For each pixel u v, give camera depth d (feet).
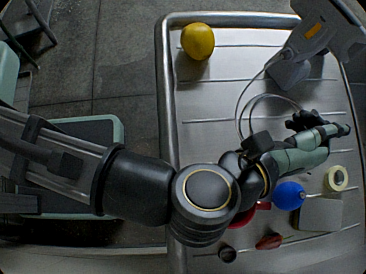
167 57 1.826
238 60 1.904
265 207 1.389
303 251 1.592
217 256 1.586
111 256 3.343
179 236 0.854
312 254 1.585
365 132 2.885
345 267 1.253
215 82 1.857
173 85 1.821
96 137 3.866
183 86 1.845
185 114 1.797
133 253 3.549
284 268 1.565
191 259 1.579
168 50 1.851
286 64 1.653
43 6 4.597
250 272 1.561
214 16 1.920
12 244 3.633
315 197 1.618
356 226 1.626
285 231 1.625
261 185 0.859
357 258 1.320
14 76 1.765
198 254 1.587
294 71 1.627
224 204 0.766
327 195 1.683
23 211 3.101
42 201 3.620
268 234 1.621
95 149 0.839
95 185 0.776
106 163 0.813
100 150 0.838
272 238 1.524
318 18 1.245
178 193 0.779
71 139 0.850
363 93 3.015
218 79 1.856
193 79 1.859
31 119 0.838
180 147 1.744
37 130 0.846
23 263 2.453
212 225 0.737
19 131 0.836
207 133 1.770
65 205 3.620
